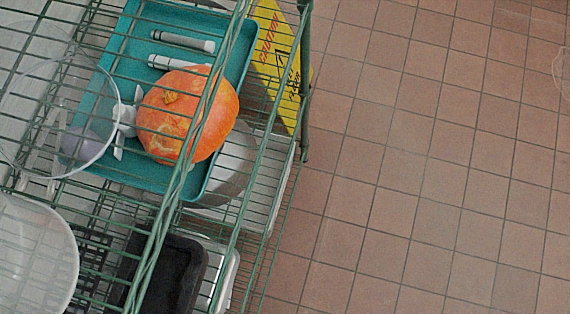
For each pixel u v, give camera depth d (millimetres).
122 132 923
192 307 832
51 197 904
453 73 2090
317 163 1965
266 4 1612
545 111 2030
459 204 1905
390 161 1965
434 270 1825
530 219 1882
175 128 819
